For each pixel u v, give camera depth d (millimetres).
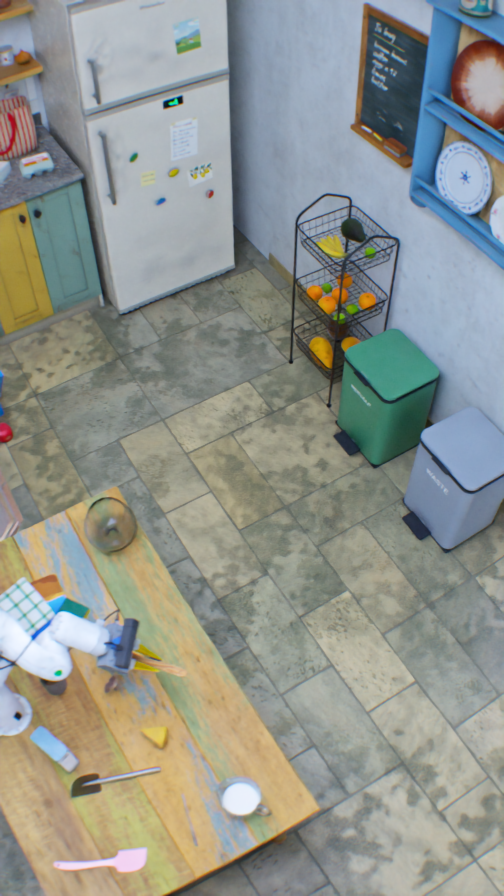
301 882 2408
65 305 3972
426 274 3098
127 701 2075
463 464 2885
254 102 3683
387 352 3239
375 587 3120
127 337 3999
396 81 2667
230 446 3564
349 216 3323
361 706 2816
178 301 4159
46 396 3762
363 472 3468
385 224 3195
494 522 3296
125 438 3599
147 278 3963
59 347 3965
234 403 3719
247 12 3328
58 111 3441
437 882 2384
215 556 3218
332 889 2388
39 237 3578
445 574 3148
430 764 2664
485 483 2838
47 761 1963
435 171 2662
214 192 3785
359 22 2689
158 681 2113
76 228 3660
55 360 3909
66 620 1780
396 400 3111
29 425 3653
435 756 2682
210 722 2038
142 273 3920
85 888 1746
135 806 1891
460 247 2825
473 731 2735
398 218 3093
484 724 2749
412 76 2576
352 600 3087
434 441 2952
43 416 3685
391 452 3437
